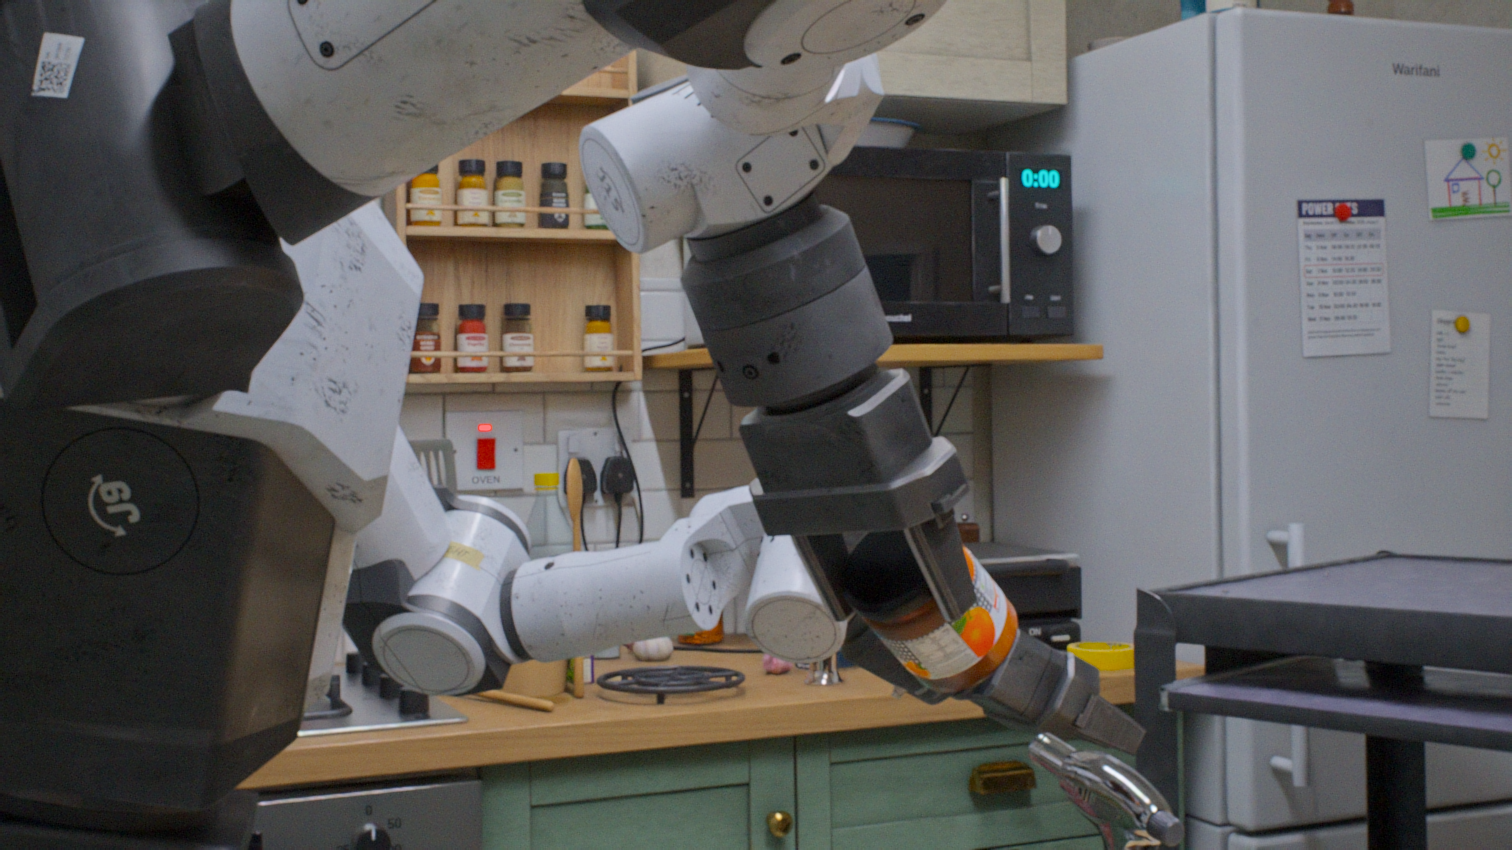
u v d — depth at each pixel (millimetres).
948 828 2311
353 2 594
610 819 2142
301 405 778
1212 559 2437
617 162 816
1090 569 2708
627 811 2151
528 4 581
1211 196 2431
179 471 782
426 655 1208
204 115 657
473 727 2048
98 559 784
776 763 2217
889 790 2287
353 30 595
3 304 679
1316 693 1808
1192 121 2459
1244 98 2373
